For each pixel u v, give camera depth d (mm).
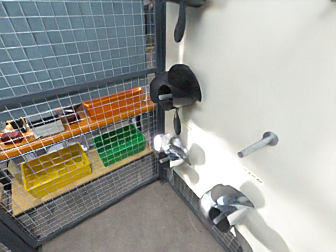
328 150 539
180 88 852
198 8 741
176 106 873
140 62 1092
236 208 856
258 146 608
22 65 774
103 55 946
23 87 814
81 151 1521
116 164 1524
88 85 950
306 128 566
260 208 844
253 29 593
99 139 1644
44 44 781
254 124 714
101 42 909
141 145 1598
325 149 544
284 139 635
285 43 533
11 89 781
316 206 627
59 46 815
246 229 983
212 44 746
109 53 959
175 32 698
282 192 717
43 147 987
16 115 853
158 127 1443
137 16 947
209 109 896
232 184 948
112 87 1067
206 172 1110
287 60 544
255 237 945
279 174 700
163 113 1373
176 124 901
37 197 1241
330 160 544
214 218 914
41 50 786
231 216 823
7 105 814
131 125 1777
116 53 980
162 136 1225
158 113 1363
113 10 869
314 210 637
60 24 779
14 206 1212
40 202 1157
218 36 710
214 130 919
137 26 973
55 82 878
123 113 1188
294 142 611
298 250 753
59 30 772
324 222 624
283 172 683
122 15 903
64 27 792
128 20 931
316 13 458
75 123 1172
